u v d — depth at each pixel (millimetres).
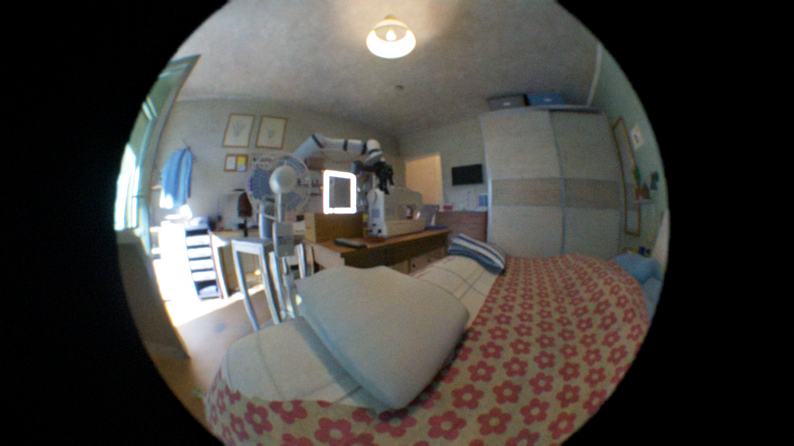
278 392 122
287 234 569
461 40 866
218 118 1067
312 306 255
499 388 157
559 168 1233
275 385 130
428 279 538
